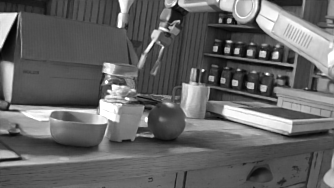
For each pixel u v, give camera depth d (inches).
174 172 27.18
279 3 119.84
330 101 85.58
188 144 30.30
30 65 37.36
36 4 118.32
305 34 28.63
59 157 22.22
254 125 41.82
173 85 162.60
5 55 38.16
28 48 35.48
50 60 36.78
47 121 31.52
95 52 40.44
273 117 39.65
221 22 131.10
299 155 41.91
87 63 39.52
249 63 133.81
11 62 36.72
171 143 29.87
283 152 36.23
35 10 119.89
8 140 24.07
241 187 35.69
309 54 28.24
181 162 27.44
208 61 135.19
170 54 158.82
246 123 42.63
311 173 44.35
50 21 37.59
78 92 41.38
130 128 28.34
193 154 28.11
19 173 19.80
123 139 28.13
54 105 39.73
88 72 41.78
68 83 40.42
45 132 27.70
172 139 31.11
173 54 159.85
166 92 160.77
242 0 33.36
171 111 29.75
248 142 34.09
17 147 22.87
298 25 29.16
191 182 31.07
